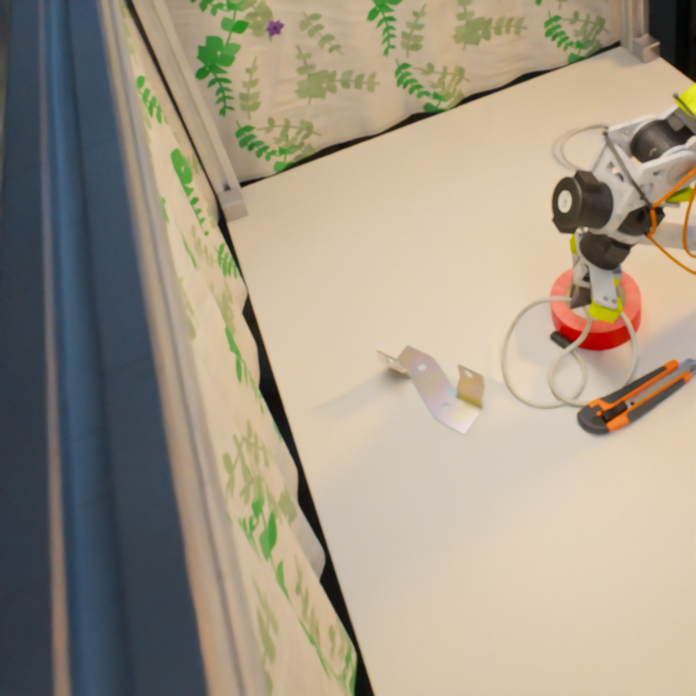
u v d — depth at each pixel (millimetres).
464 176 1383
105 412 182
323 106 1460
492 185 1354
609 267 961
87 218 238
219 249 1167
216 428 561
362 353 1124
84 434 189
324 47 1392
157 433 175
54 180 264
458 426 1010
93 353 208
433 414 1029
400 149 1469
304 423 1051
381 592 871
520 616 831
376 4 1387
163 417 178
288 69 1390
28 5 365
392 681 802
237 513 567
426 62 1474
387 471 980
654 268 1162
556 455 962
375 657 822
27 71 315
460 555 888
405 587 871
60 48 346
